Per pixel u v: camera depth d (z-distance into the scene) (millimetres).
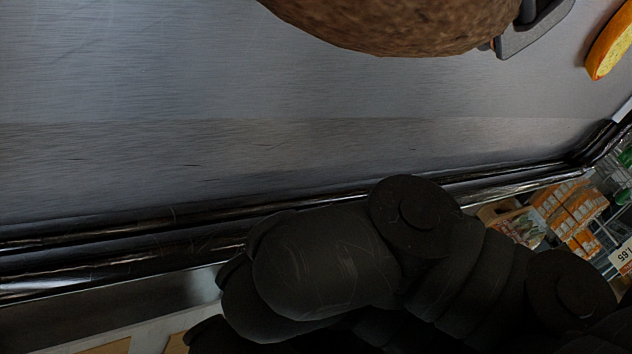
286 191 450
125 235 339
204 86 285
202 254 363
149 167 333
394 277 85
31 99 228
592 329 58
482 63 436
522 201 4350
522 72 495
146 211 360
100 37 224
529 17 376
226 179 391
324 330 118
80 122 272
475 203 624
